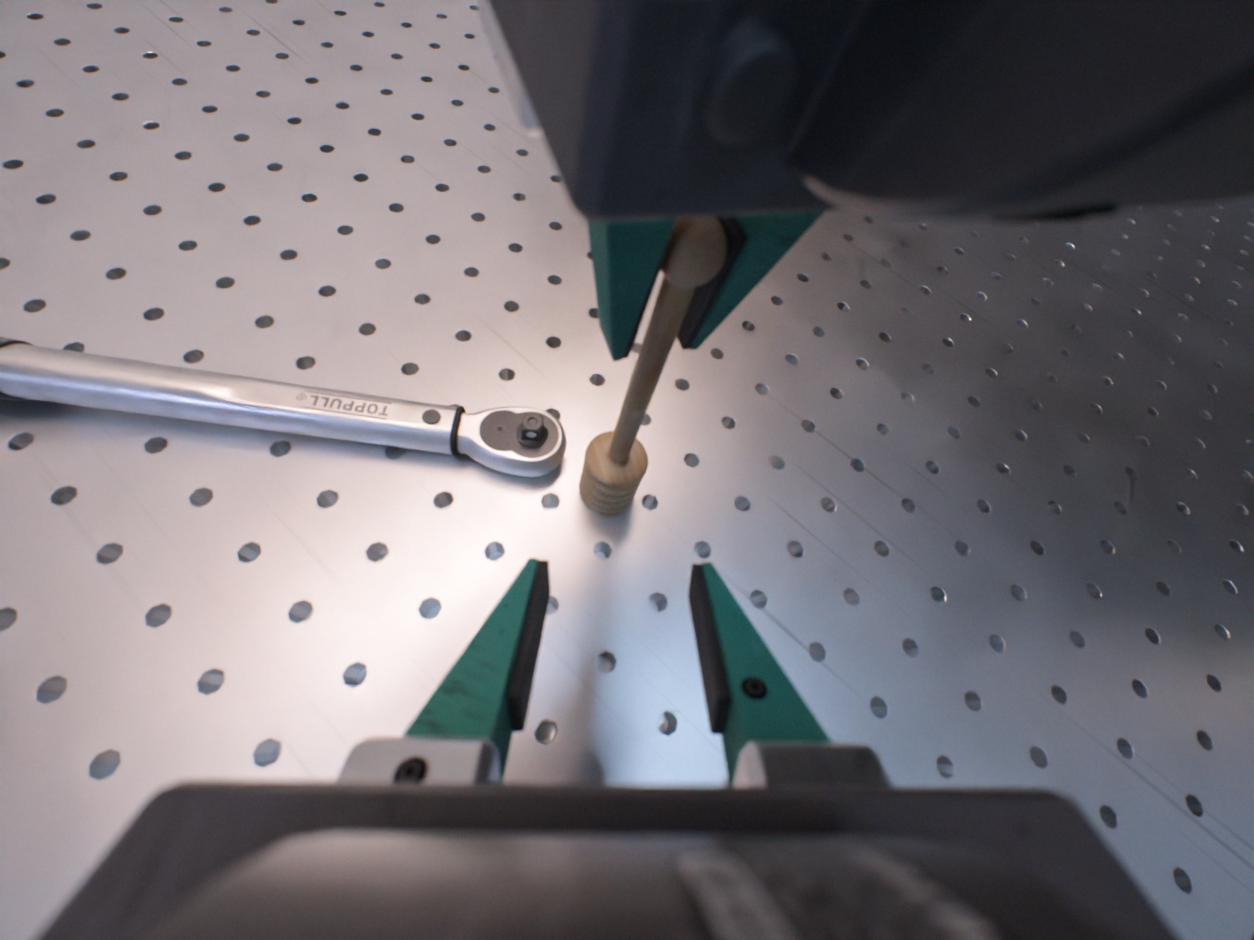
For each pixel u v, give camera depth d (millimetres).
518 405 186
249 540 149
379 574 151
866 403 218
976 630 178
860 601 175
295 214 209
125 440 155
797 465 197
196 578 142
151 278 183
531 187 244
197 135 220
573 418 188
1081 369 256
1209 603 202
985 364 244
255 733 128
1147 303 295
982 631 178
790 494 190
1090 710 172
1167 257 324
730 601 85
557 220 236
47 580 135
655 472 184
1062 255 302
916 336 244
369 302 195
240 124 227
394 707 136
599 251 79
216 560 145
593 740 141
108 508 146
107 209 193
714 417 200
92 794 117
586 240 234
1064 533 205
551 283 224
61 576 136
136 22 247
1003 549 196
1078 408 242
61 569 137
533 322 206
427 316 197
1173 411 254
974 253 286
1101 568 200
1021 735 163
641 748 142
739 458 193
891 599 177
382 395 178
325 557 150
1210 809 163
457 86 270
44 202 193
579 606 157
